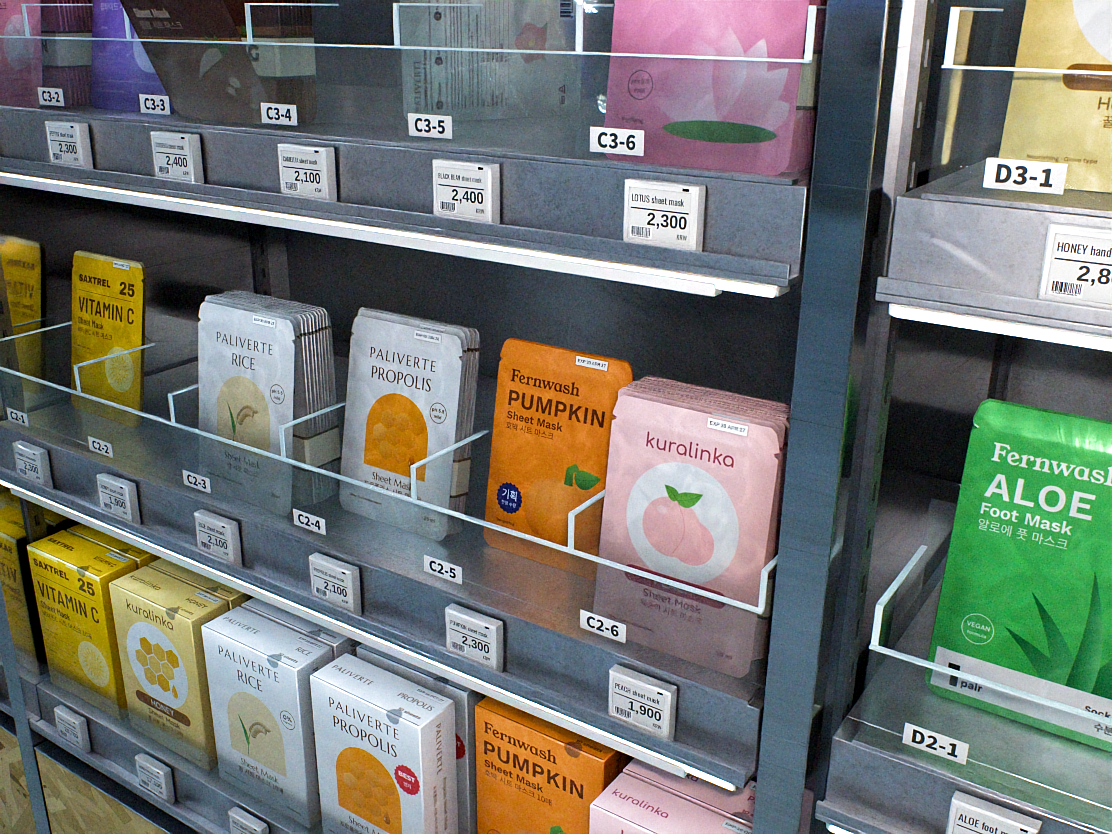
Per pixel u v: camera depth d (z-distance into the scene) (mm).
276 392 900
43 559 1164
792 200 567
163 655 1080
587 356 802
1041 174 504
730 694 681
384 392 892
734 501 682
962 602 670
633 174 615
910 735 626
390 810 939
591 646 735
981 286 526
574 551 733
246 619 1038
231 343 922
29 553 1178
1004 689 586
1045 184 504
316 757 1008
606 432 799
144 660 1104
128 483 992
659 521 715
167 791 1109
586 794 867
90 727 1185
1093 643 630
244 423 928
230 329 920
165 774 1102
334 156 737
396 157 710
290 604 891
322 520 871
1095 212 488
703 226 598
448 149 683
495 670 779
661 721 704
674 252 597
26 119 931
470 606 791
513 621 770
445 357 853
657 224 603
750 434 670
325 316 906
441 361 856
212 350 937
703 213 594
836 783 655
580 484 817
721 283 589
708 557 699
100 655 1155
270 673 983
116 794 1172
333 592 858
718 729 694
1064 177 499
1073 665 637
